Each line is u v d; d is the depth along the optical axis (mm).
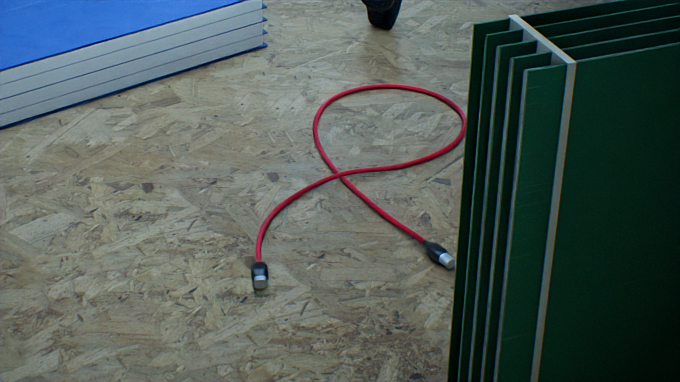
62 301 724
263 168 857
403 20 1080
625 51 516
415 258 758
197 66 998
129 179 846
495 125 526
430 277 740
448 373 623
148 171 855
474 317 592
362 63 1004
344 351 679
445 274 742
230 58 1016
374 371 664
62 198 825
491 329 566
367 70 992
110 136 901
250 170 855
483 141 544
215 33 995
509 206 534
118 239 781
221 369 667
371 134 898
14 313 714
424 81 973
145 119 923
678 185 546
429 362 670
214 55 1004
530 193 518
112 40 938
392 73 987
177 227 792
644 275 566
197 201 820
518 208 520
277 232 785
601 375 589
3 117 908
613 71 502
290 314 710
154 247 772
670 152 535
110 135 902
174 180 844
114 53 944
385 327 698
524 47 512
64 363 674
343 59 1011
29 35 942
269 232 785
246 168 857
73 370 668
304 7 1109
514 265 535
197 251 768
